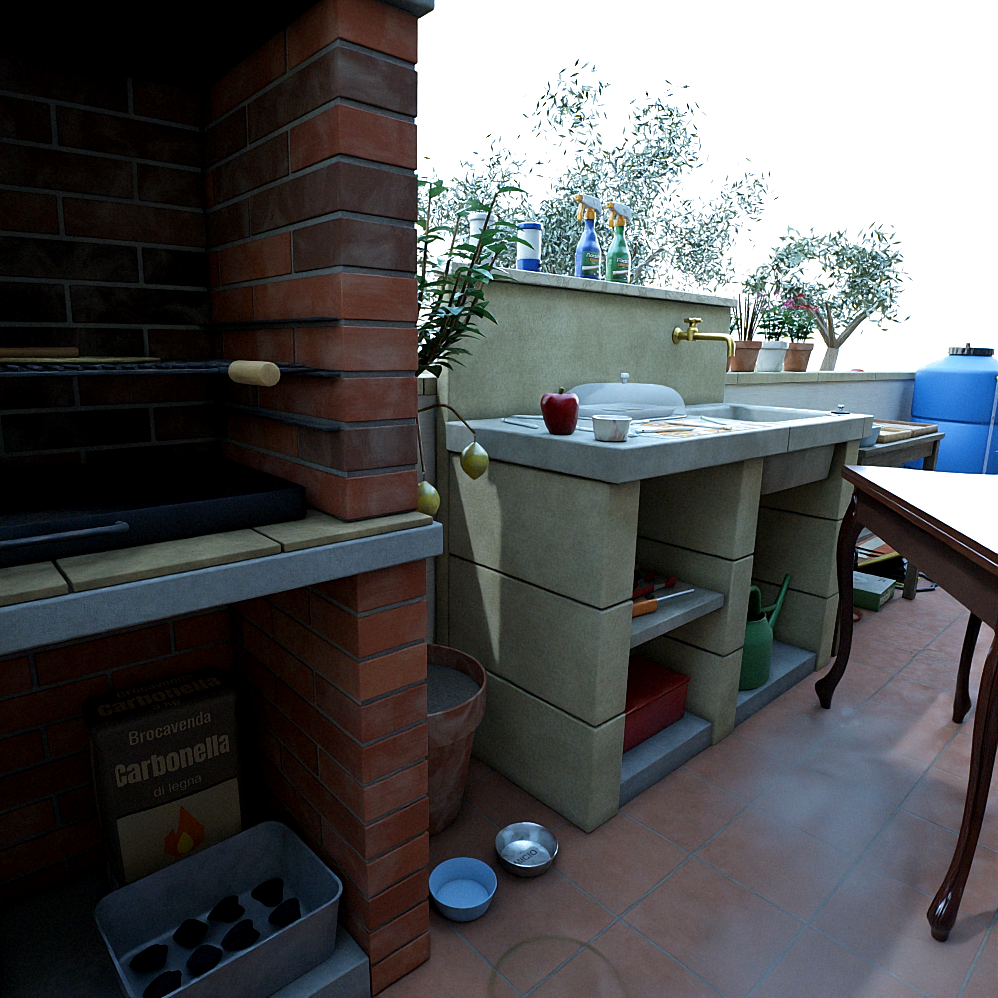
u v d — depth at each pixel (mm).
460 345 1627
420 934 1125
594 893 1303
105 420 1099
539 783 1567
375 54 822
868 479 1671
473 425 1566
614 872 1358
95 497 1028
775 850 1420
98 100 1009
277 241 962
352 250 846
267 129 944
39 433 1038
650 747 1681
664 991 1092
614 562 1357
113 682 1178
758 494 1720
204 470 1205
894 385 3868
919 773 1687
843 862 1383
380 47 821
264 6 813
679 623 1594
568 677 1452
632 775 1568
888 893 1297
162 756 1102
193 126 1109
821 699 2006
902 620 2694
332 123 815
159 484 1133
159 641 1220
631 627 1504
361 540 885
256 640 1222
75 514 923
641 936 1203
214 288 1168
